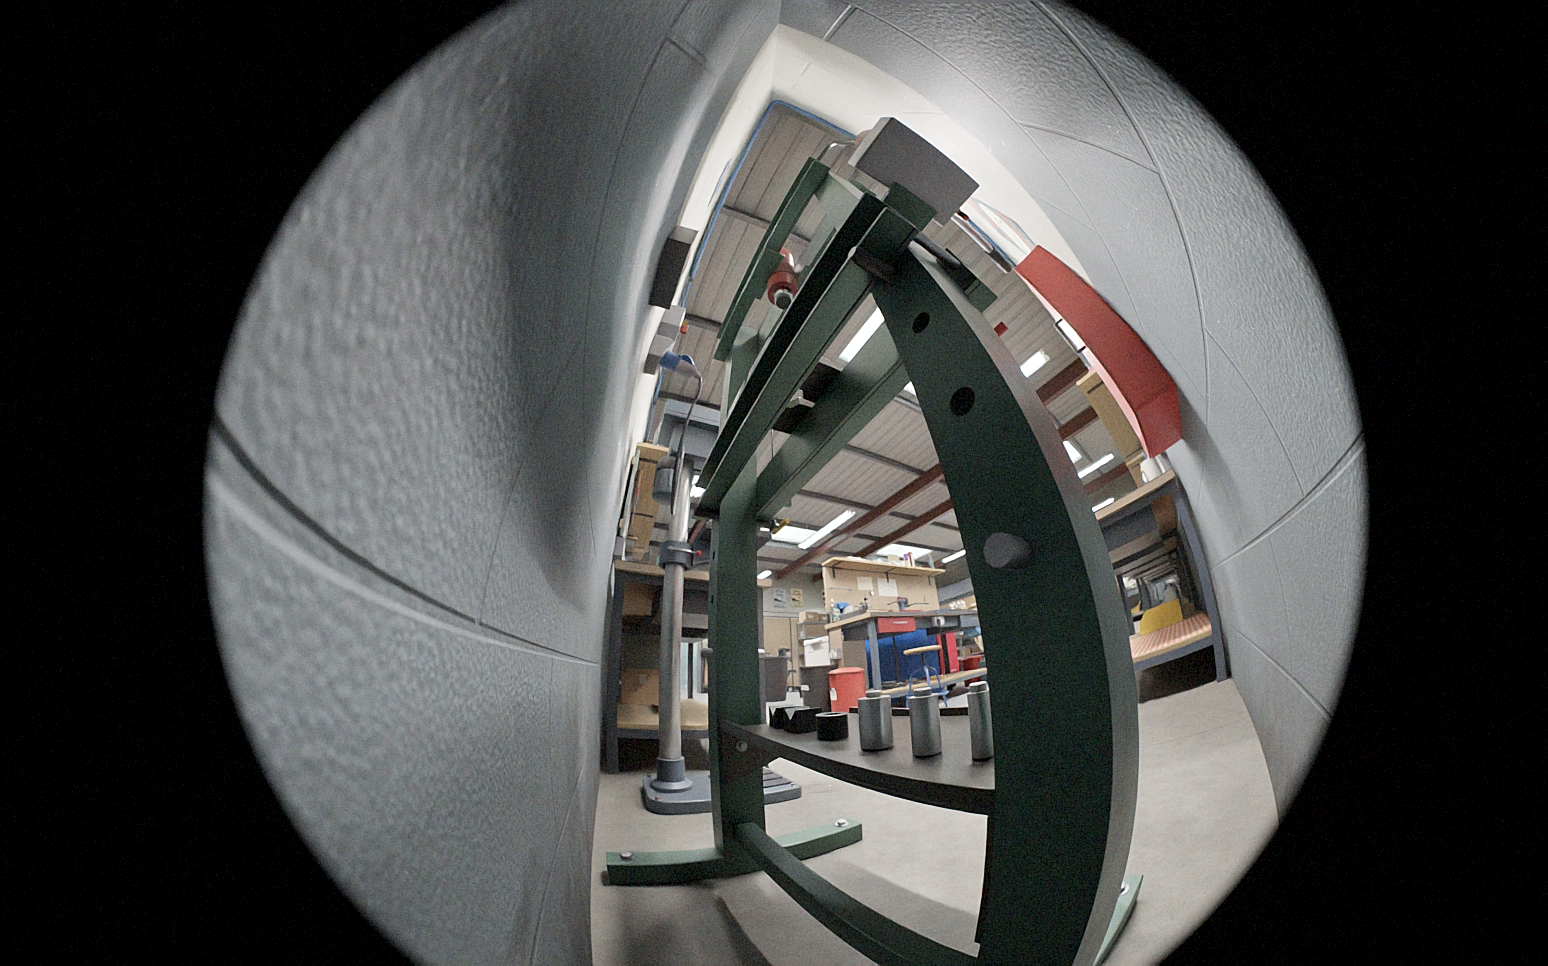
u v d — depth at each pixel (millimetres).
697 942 205
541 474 204
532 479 186
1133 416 481
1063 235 385
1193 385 259
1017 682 139
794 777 1093
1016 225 636
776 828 643
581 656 538
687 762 1282
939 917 224
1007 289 2858
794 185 658
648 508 2249
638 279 351
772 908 308
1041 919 53
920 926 215
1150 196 79
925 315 255
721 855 436
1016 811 108
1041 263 630
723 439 695
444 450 77
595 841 454
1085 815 75
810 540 6921
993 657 157
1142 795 267
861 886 357
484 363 90
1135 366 432
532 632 216
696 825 640
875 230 258
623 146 105
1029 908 64
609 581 1345
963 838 448
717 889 359
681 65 78
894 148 265
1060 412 4650
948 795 154
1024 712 130
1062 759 101
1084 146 98
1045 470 148
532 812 149
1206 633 557
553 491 247
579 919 153
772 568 11420
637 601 1896
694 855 426
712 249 2627
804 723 487
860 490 6975
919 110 292
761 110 884
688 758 1356
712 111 218
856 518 8180
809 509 7650
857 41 128
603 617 1146
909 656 3654
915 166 285
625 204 168
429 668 69
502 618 151
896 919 245
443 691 76
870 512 7555
